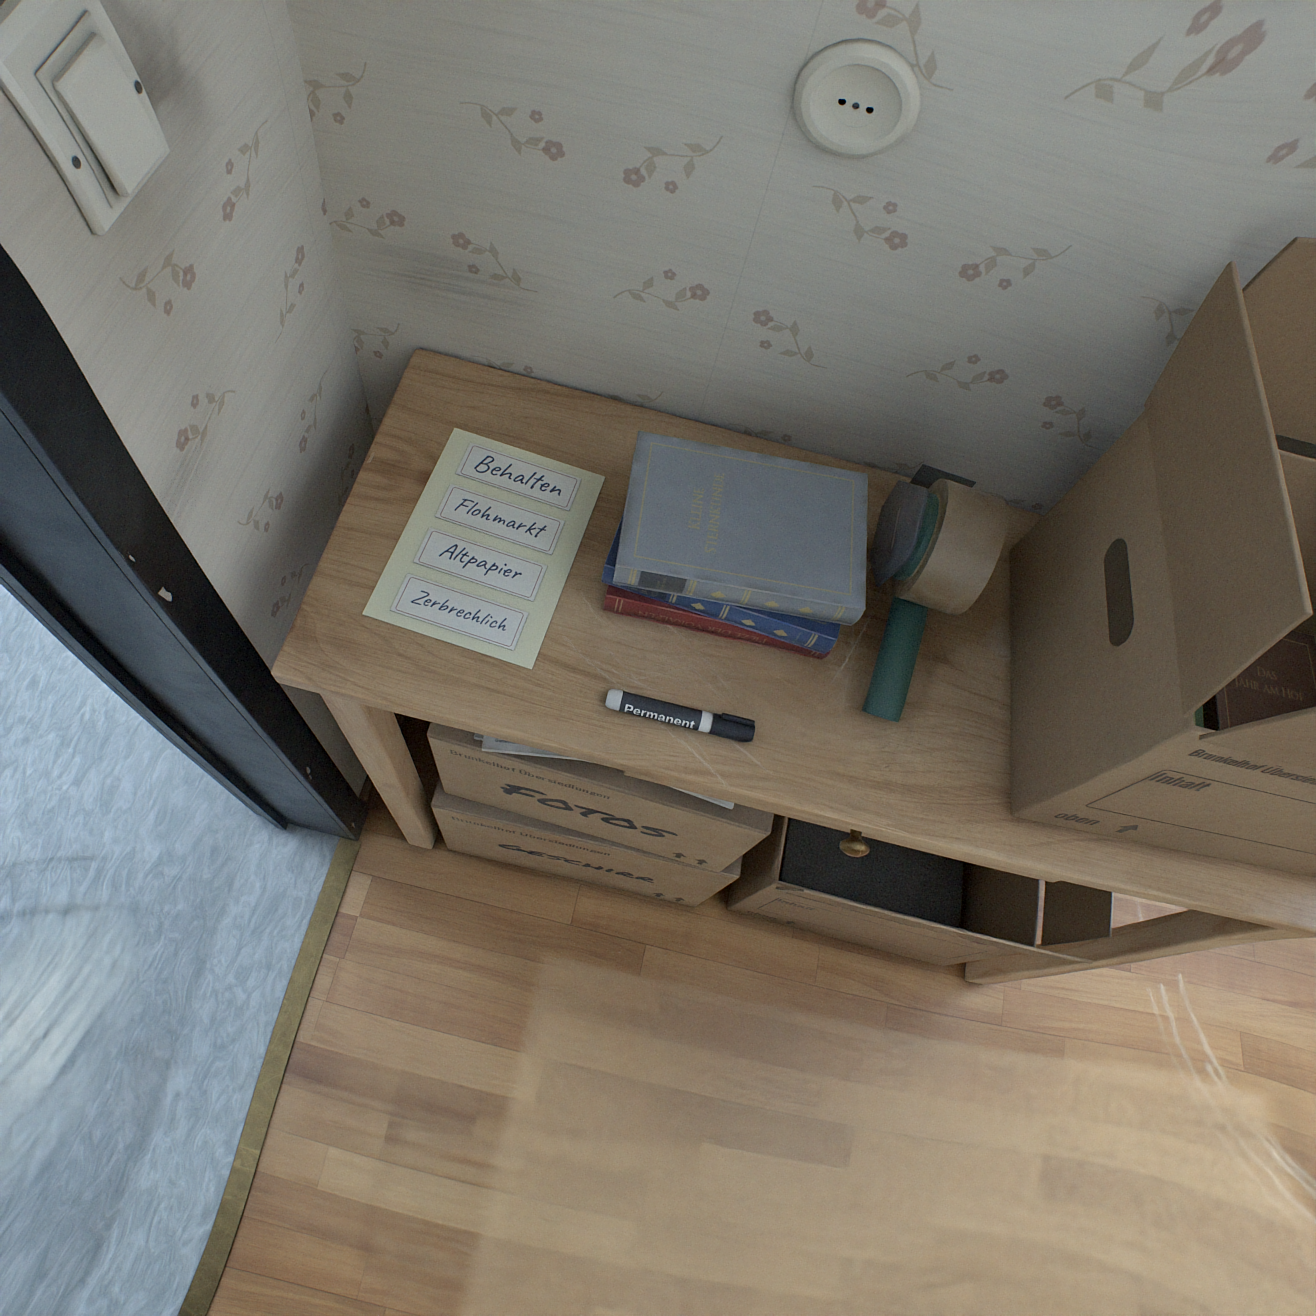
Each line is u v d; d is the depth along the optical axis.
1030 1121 1.282
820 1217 1.195
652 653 0.715
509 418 0.796
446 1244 1.125
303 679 0.669
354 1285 1.086
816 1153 1.233
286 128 0.580
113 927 1.238
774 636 0.699
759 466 0.696
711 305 0.702
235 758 0.988
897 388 0.736
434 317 0.783
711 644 0.725
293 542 0.821
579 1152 1.199
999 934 1.217
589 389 0.825
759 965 1.338
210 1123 1.147
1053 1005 1.363
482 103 0.576
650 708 0.678
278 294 0.655
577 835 1.085
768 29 0.487
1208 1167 1.282
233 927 1.264
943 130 0.519
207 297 0.554
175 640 0.648
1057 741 0.648
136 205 0.447
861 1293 1.154
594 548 0.750
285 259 0.648
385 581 0.711
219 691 0.747
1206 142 0.488
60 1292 1.055
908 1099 1.279
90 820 1.297
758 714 0.704
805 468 0.701
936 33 0.466
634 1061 1.259
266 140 0.559
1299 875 0.704
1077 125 0.492
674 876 1.168
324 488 0.864
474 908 1.320
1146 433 0.602
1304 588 0.380
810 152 0.559
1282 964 1.436
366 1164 1.156
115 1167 1.106
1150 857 0.694
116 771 1.334
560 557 0.741
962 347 0.680
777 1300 1.140
